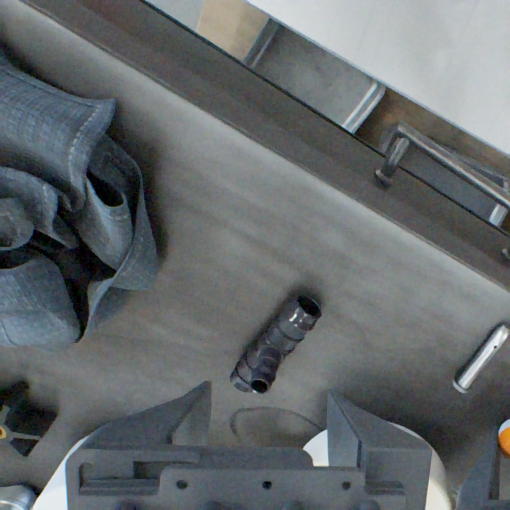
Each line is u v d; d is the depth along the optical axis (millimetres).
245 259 322
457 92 261
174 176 290
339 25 243
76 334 303
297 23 243
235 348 365
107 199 294
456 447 430
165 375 381
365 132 850
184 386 388
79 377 382
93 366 376
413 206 394
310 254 320
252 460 148
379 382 386
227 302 341
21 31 247
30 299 270
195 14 945
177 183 292
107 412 405
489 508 341
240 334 358
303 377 382
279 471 141
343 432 196
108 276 309
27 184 257
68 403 399
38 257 283
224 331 356
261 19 753
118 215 260
